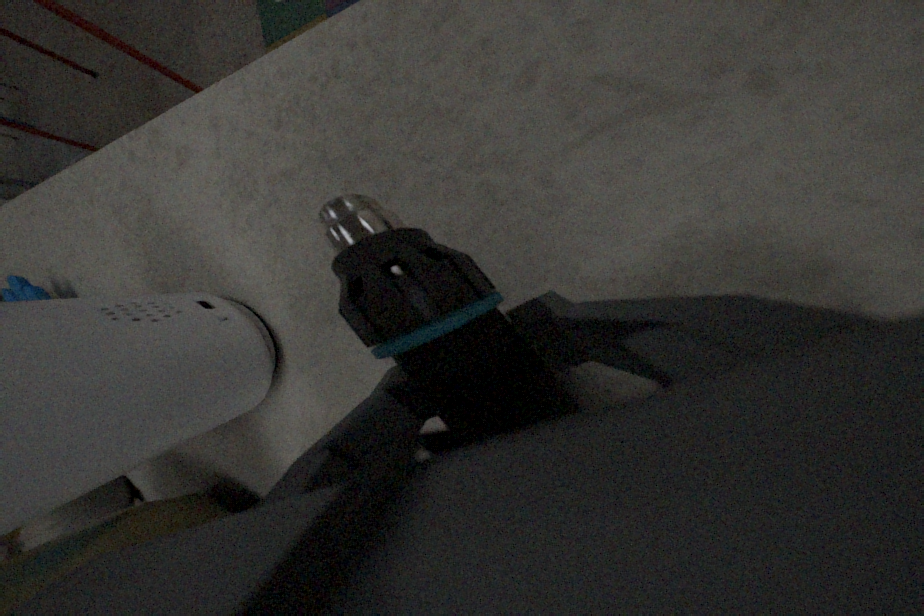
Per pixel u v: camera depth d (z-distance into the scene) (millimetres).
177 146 108
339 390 101
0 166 1977
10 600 83
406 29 64
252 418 130
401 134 70
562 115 56
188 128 103
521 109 58
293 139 84
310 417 112
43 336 58
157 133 111
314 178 84
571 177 57
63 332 61
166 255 129
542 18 54
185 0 925
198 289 124
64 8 617
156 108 1115
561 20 53
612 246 57
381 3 65
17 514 52
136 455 68
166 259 130
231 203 102
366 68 70
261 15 808
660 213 53
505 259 67
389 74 68
